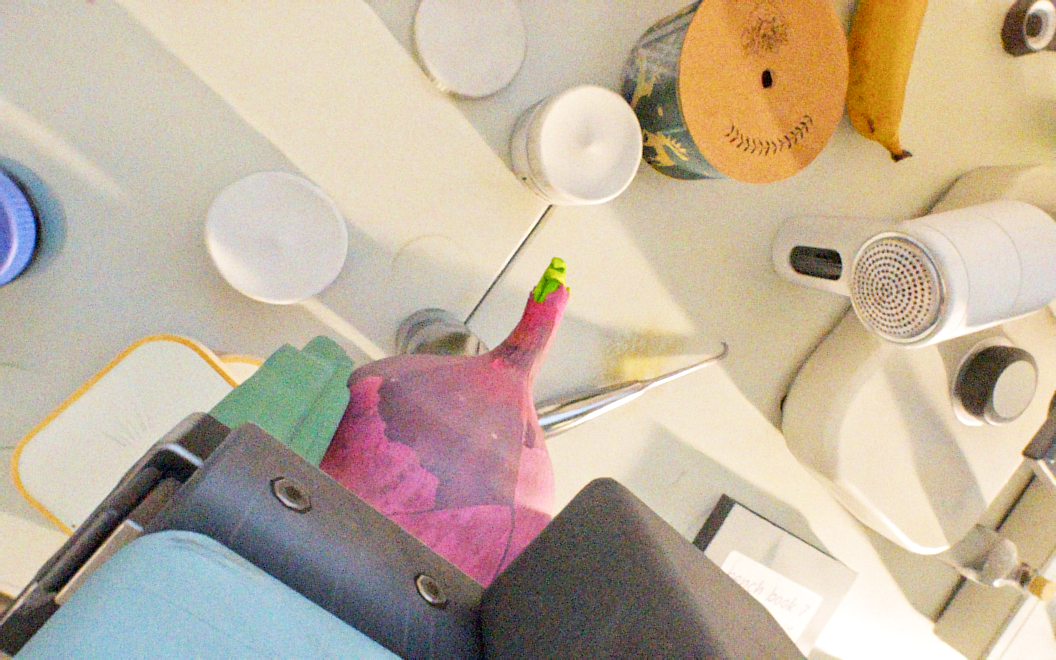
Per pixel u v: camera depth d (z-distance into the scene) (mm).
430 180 311
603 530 58
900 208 420
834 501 463
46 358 273
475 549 136
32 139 253
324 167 293
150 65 261
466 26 287
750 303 395
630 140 294
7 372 269
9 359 268
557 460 373
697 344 389
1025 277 266
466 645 61
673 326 379
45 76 250
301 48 278
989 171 401
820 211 397
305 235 255
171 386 263
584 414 350
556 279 176
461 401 145
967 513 433
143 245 275
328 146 291
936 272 259
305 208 253
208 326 292
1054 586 409
